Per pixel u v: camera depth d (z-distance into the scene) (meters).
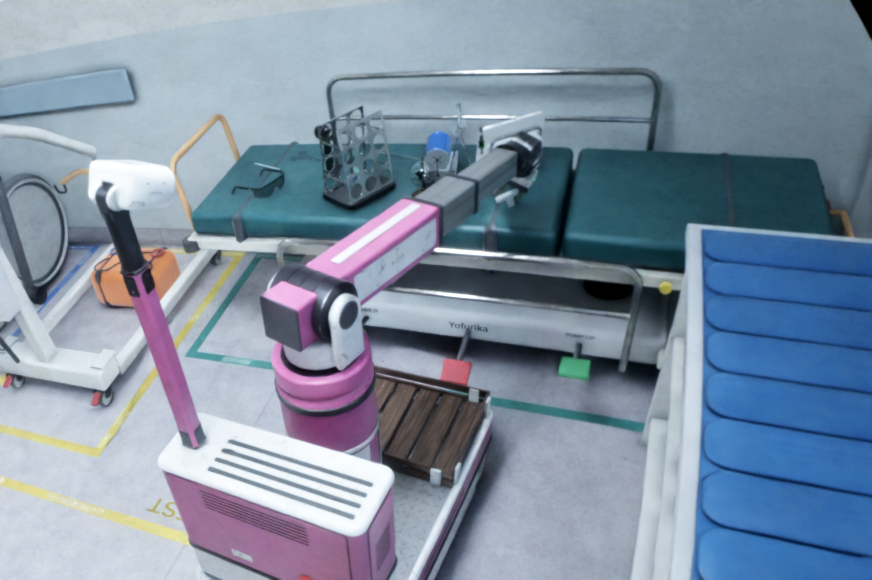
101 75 2.990
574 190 1.914
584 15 1.886
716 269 1.302
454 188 1.529
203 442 1.549
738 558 0.904
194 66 2.776
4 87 3.340
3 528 2.565
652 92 1.926
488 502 1.996
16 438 2.903
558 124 2.170
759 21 1.630
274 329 1.411
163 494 2.436
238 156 2.761
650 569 1.564
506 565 1.840
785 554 0.880
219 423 1.574
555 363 2.268
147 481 2.503
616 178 1.885
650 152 1.924
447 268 2.391
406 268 1.483
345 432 1.524
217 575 1.786
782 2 1.565
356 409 1.489
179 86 2.885
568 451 2.016
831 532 0.872
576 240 1.776
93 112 3.225
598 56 1.946
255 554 1.565
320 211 2.232
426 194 1.539
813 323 1.126
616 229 1.730
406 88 2.383
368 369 1.456
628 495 1.844
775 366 1.096
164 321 1.328
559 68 1.964
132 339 2.911
